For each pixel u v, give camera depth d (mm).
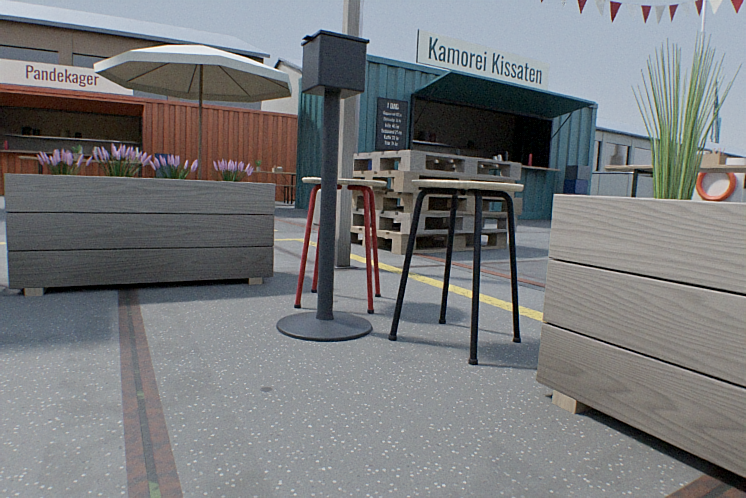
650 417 810
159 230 1864
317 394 1001
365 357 1239
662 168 923
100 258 1773
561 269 977
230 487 670
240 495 654
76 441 758
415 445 813
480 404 986
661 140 903
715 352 716
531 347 1379
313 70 1338
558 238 982
